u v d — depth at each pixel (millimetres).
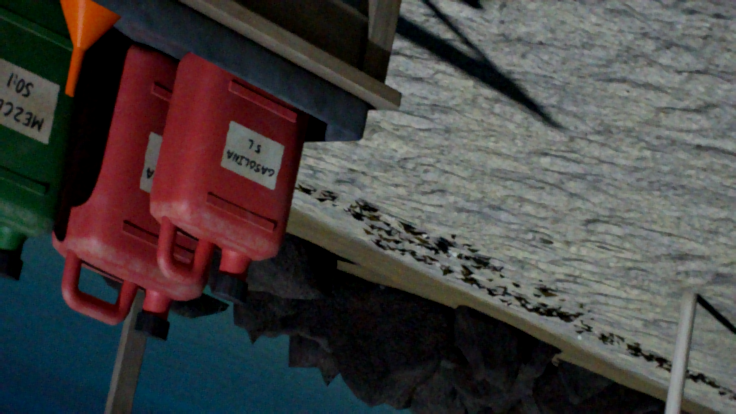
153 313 2667
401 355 9581
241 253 2522
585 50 3521
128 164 2562
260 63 2410
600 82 3687
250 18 2353
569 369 10075
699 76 3451
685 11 3141
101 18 2352
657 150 4031
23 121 2450
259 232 2492
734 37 3187
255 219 2485
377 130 4692
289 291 9135
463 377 10958
